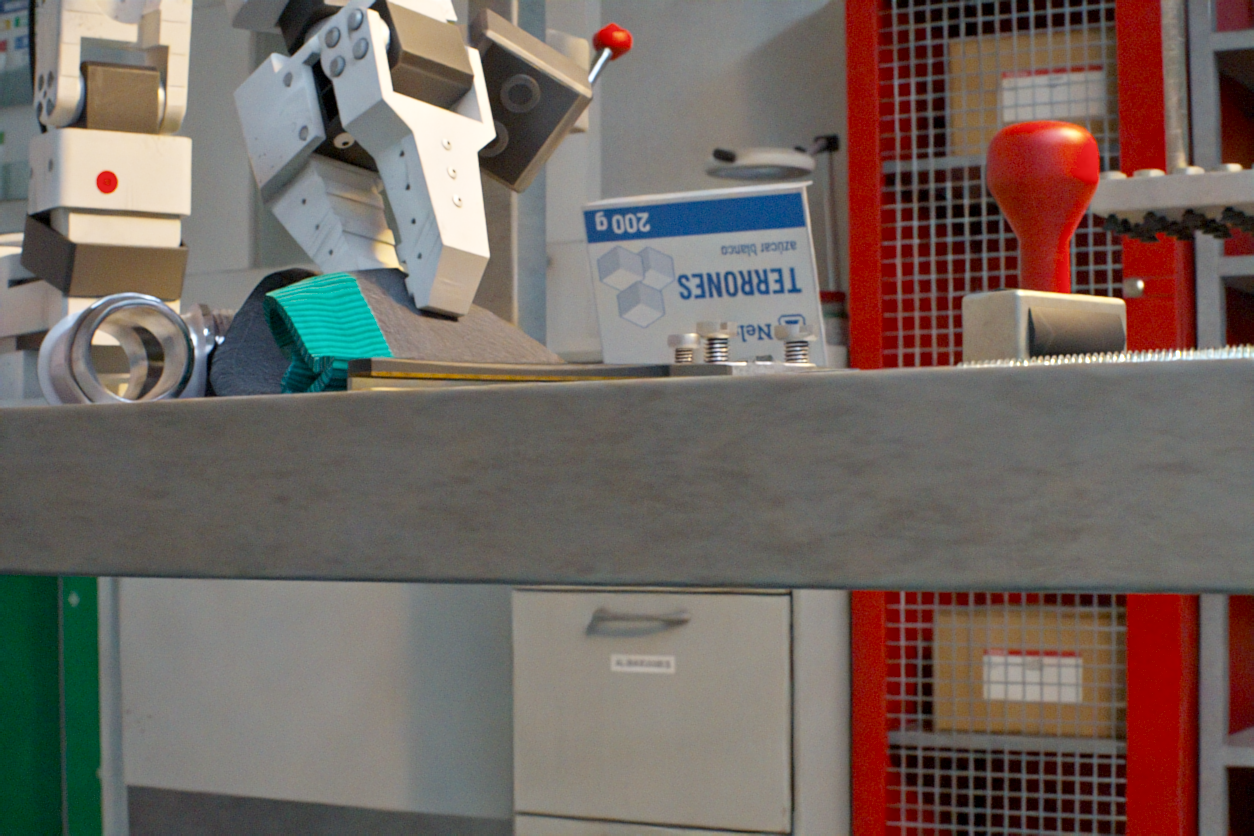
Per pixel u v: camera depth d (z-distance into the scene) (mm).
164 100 784
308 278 635
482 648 3592
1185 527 360
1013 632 2960
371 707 3707
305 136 611
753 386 401
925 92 3201
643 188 3680
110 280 762
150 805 3967
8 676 4450
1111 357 535
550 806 3048
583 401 419
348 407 448
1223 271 2775
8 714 4450
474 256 589
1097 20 3261
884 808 2957
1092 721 2897
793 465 397
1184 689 2765
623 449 415
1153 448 363
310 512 453
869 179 2972
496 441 429
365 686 3714
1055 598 3294
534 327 1082
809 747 2891
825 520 393
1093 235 3266
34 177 770
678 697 2945
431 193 584
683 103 3642
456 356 578
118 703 4083
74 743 4144
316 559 452
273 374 614
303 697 3783
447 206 587
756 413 401
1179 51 968
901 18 3131
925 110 3199
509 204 1070
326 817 3755
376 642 3702
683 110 3642
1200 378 359
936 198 3228
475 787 3598
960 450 380
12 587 4443
